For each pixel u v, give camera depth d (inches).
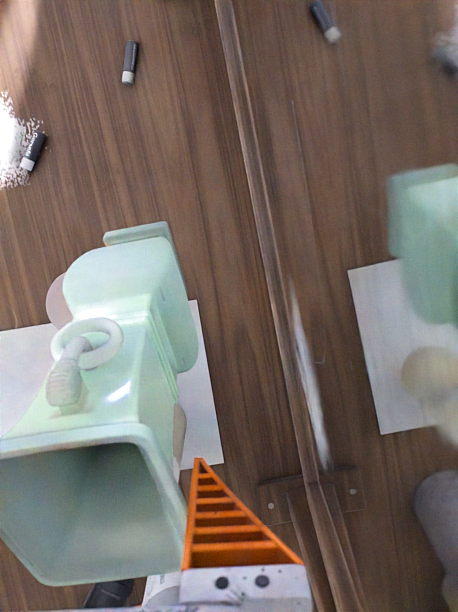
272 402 27.06
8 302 25.98
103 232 25.76
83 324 9.36
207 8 24.75
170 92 25.13
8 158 25.17
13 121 25.01
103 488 9.67
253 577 6.26
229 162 25.60
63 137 25.18
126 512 9.25
